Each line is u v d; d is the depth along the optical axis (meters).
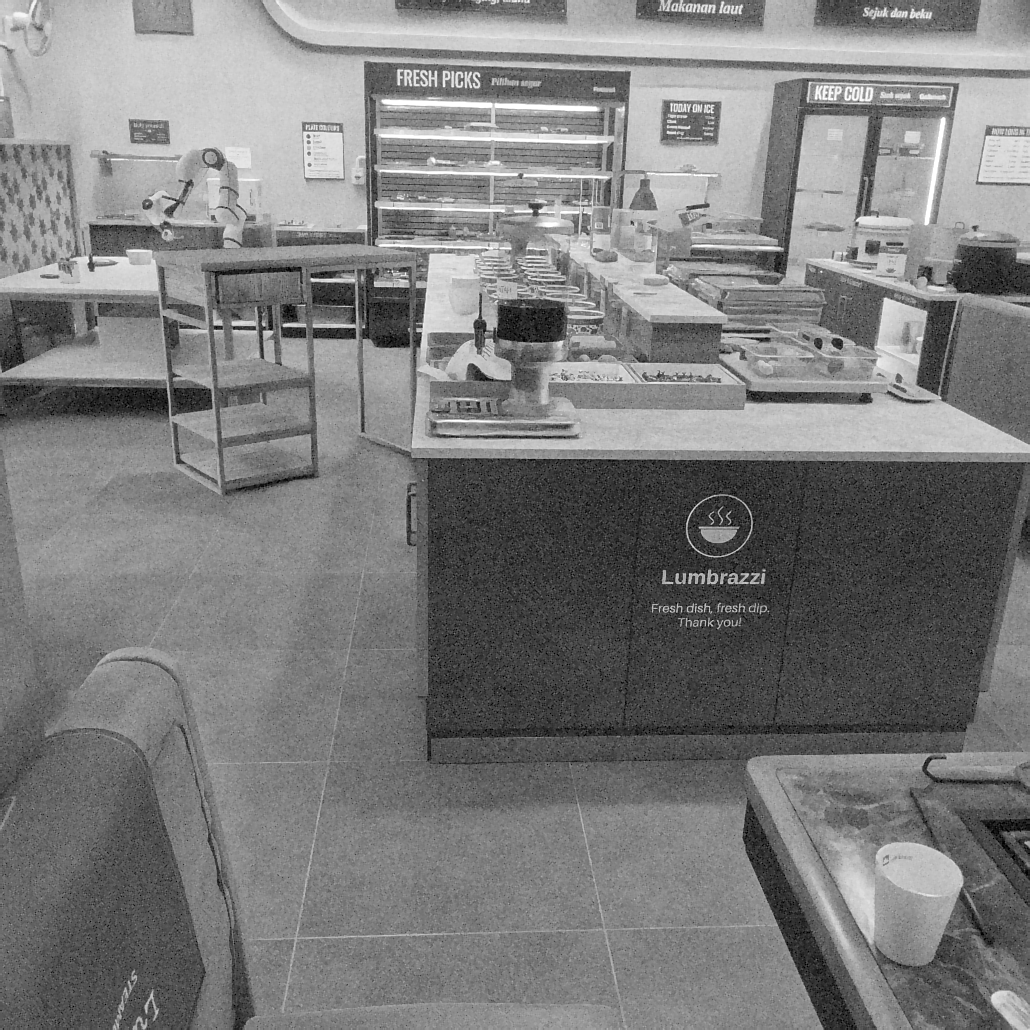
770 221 8.093
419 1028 1.223
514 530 2.320
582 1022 1.252
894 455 2.314
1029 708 2.867
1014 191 8.451
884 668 2.513
